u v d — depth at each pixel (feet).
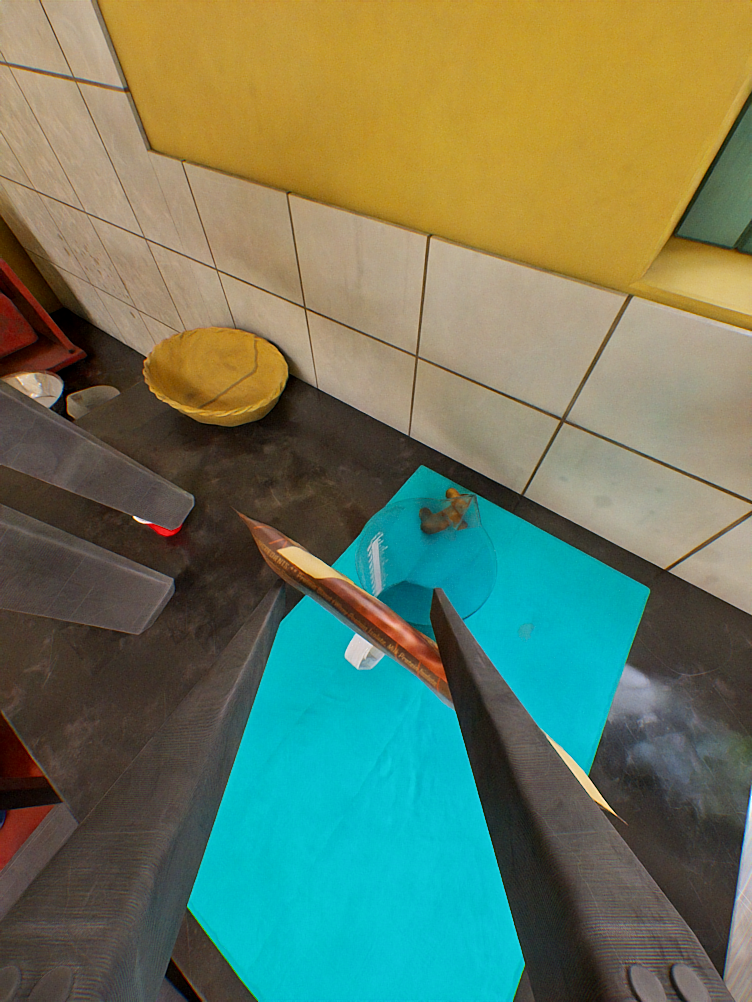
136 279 2.744
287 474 1.914
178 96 1.542
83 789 1.202
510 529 1.735
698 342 1.036
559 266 1.141
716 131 0.808
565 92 0.897
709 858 1.114
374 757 1.246
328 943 1.016
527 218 1.108
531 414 1.507
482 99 0.993
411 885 1.079
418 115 1.100
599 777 1.222
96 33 1.537
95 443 0.434
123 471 0.450
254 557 1.655
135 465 0.455
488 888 1.076
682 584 1.591
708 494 1.297
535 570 1.622
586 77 0.862
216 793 0.291
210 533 1.722
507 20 0.876
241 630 0.412
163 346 2.215
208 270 2.152
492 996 0.965
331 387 2.195
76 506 1.804
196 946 1.014
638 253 1.012
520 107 0.960
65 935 0.172
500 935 1.025
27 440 0.409
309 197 1.492
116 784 0.240
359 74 1.119
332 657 1.422
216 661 0.360
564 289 1.144
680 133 0.835
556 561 1.646
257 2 1.153
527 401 1.479
